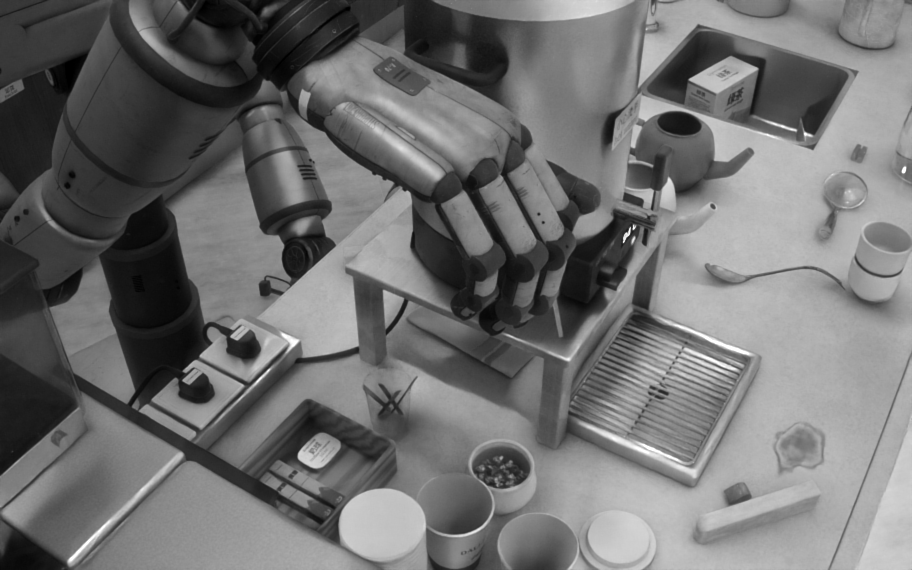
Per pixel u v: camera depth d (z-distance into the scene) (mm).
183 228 2996
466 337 1370
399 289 1201
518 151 781
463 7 943
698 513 1159
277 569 540
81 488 579
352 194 3116
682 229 1471
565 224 831
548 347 1127
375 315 1280
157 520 563
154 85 787
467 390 1306
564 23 930
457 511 1113
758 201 1608
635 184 1561
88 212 911
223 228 2994
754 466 1209
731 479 1195
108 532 560
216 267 2861
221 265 2868
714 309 1418
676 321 1401
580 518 1156
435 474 1205
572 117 1010
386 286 1210
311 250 1858
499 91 985
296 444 1231
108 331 2666
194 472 589
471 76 937
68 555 544
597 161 1069
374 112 757
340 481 1190
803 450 1225
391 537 932
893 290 1286
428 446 1237
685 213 1584
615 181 1122
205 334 1342
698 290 1449
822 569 1098
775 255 1507
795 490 1144
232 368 1282
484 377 1323
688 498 1175
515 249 773
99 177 862
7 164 2435
